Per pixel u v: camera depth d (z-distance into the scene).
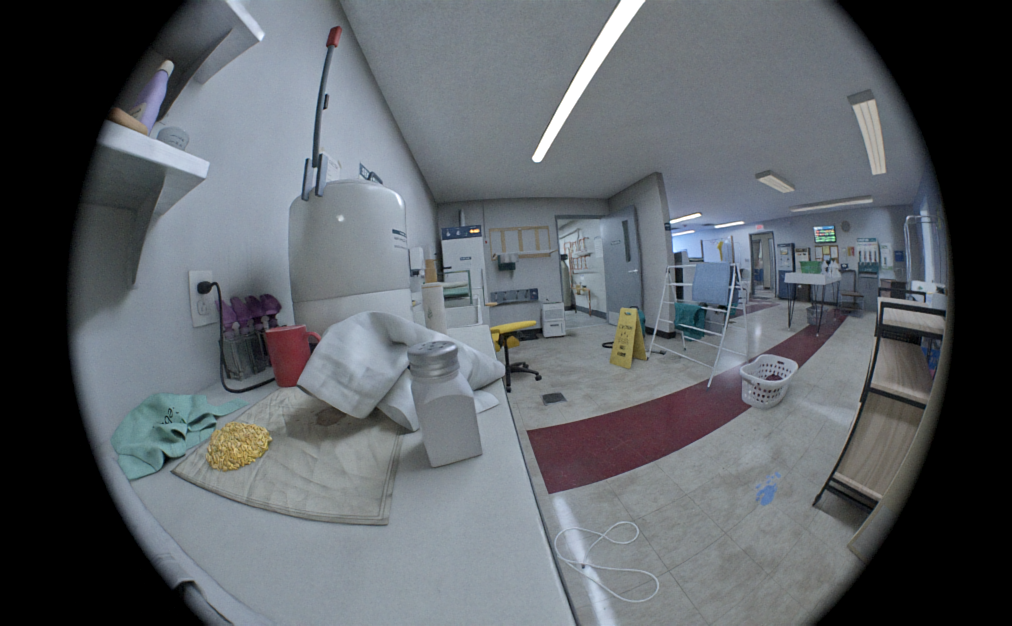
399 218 0.528
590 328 4.434
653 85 1.209
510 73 1.227
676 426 1.295
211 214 0.255
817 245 3.142
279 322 0.519
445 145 2.155
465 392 0.176
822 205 2.224
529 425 1.638
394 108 1.409
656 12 0.548
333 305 0.408
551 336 4.152
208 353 0.252
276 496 0.093
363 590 0.052
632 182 3.438
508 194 3.974
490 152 2.434
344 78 0.701
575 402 1.892
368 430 0.211
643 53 0.908
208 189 0.230
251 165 0.354
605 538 0.660
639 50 0.890
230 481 0.081
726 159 2.114
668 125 1.721
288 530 0.071
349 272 0.421
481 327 0.749
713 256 7.485
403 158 1.892
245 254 0.385
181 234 0.177
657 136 1.967
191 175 0.113
